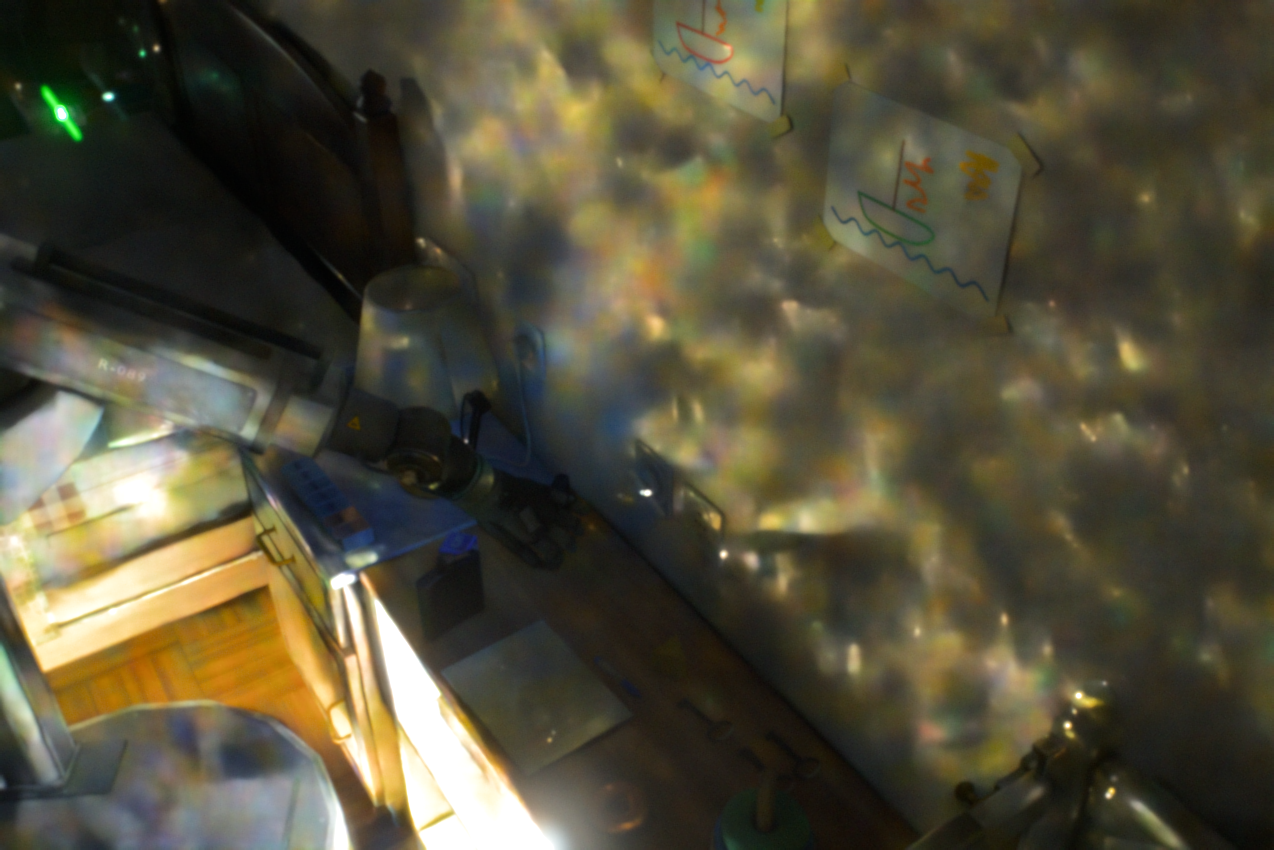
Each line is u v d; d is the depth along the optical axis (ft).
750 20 3.600
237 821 5.701
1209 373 2.658
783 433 4.193
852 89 3.323
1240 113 2.401
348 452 4.228
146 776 5.924
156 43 10.819
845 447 3.909
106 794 5.838
